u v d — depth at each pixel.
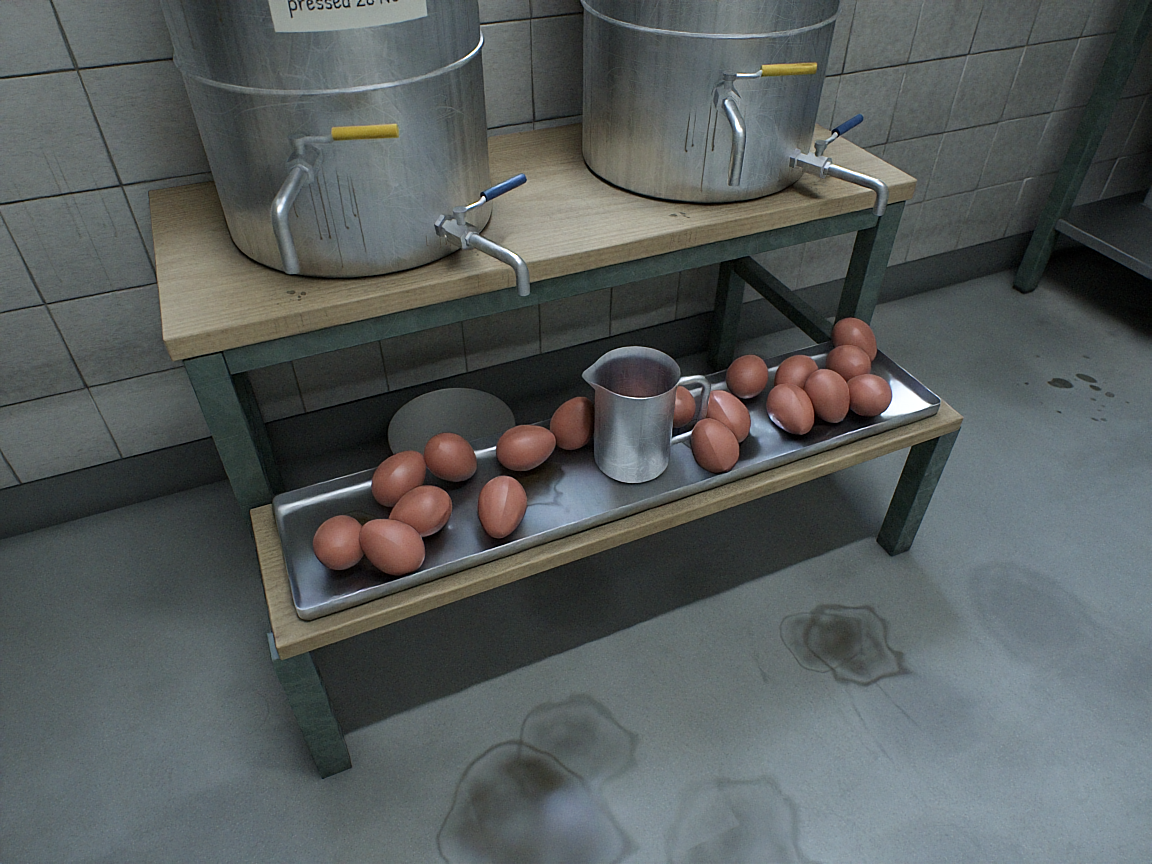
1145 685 1.171
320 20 0.747
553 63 1.258
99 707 1.135
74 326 1.204
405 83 0.809
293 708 0.943
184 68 0.831
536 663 1.192
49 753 1.084
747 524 1.403
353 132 0.774
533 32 1.217
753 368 1.142
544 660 1.196
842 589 1.298
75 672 1.176
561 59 1.259
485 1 1.162
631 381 1.056
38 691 1.153
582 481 1.049
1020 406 1.652
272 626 0.882
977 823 1.022
